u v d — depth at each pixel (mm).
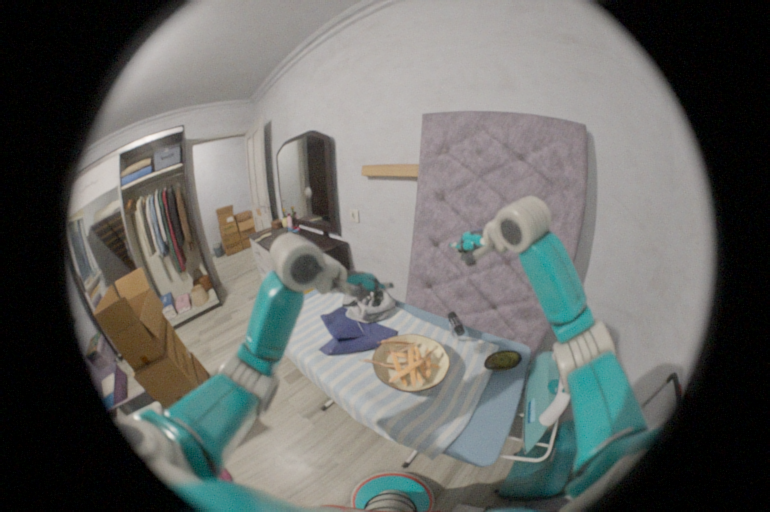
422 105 804
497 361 404
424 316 630
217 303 1799
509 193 631
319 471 576
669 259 219
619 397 52
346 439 807
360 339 531
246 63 918
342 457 689
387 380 395
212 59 595
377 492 431
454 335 542
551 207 546
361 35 759
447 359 424
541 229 195
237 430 98
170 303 1307
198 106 1212
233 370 174
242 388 158
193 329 1395
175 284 1611
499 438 243
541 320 621
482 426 280
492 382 381
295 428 821
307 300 704
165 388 387
